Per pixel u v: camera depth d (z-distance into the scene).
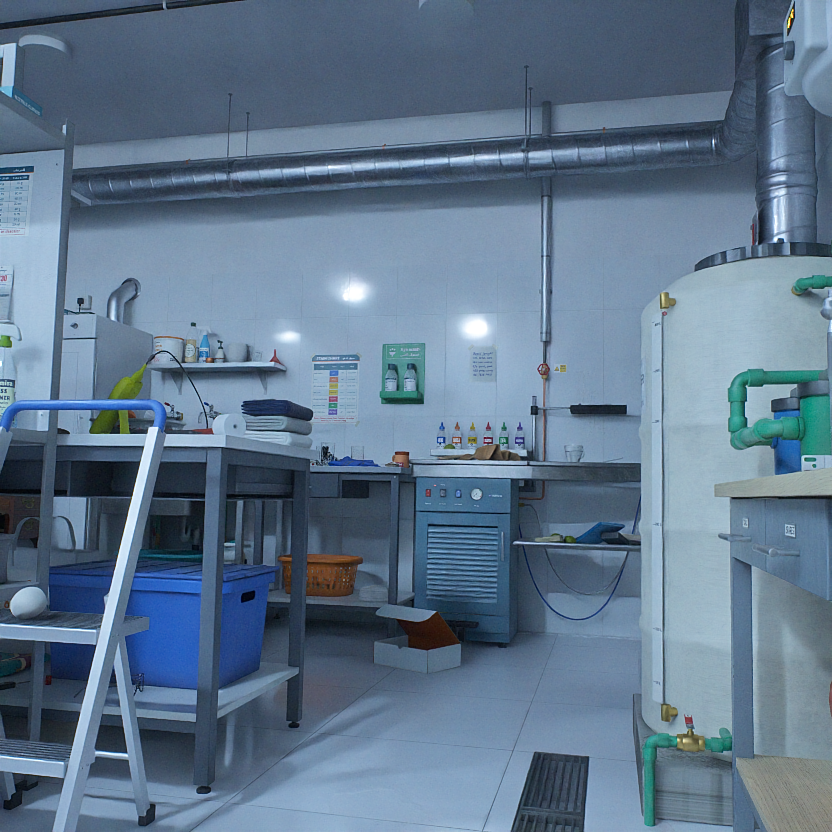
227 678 2.374
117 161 5.508
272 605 4.374
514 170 4.484
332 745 2.468
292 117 5.115
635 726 2.414
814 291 2.003
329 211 5.140
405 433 4.901
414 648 3.538
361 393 4.983
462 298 4.895
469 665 3.678
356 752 2.406
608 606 4.561
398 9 3.952
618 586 4.559
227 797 2.031
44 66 4.418
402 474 4.363
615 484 4.609
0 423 1.940
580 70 4.479
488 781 2.185
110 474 2.429
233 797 2.031
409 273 4.981
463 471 4.197
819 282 1.920
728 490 1.696
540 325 4.734
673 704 2.121
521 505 4.481
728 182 4.623
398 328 4.967
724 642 2.011
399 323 4.968
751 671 1.820
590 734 2.641
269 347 5.142
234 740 2.496
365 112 5.027
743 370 2.042
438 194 4.992
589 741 2.565
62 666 2.409
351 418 4.982
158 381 5.291
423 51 4.322
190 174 4.869
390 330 4.977
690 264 4.622
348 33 4.168
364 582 4.878
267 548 5.030
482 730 2.660
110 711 2.122
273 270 5.189
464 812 1.967
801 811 1.501
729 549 2.027
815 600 1.943
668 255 4.653
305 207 5.178
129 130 5.351
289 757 2.347
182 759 2.310
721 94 4.673
